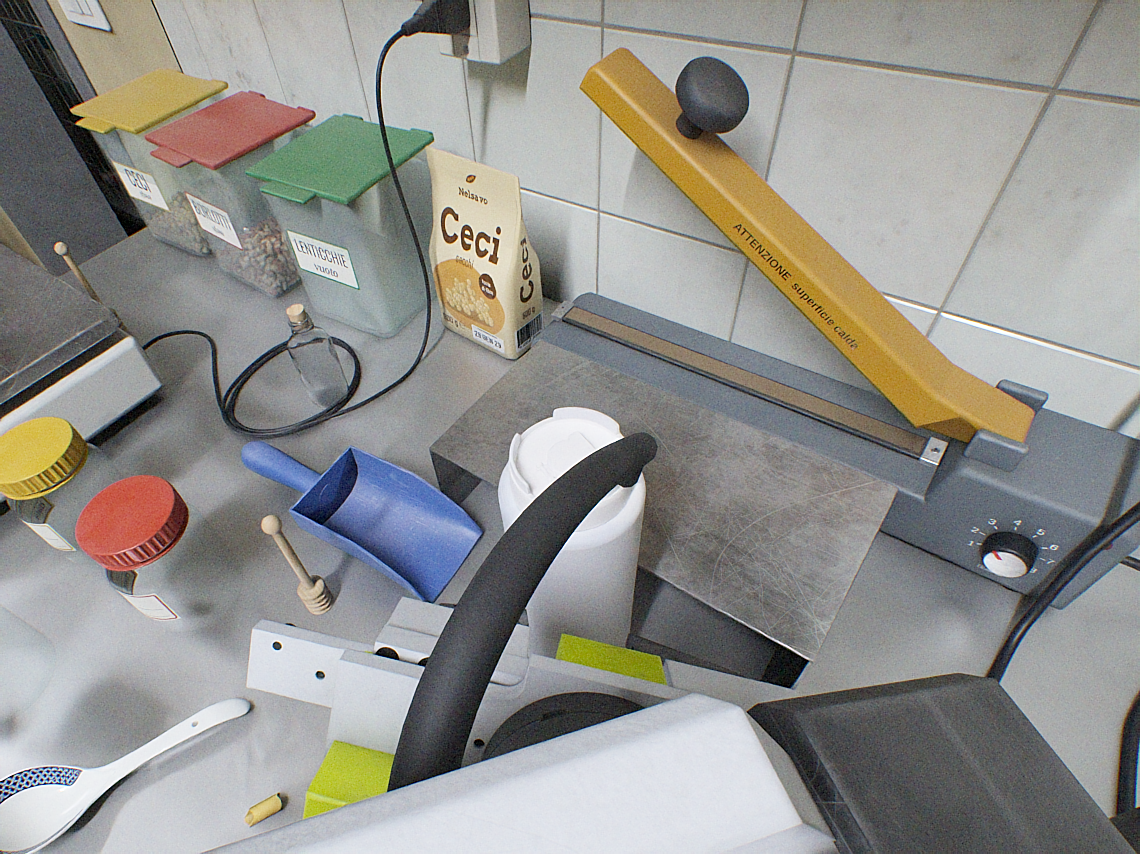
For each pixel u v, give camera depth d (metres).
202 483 0.584
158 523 0.421
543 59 0.547
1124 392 0.444
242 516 0.556
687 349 0.545
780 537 0.424
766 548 0.420
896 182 0.446
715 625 0.454
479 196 0.562
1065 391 0.467
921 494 0.440
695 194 0.418
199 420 0.636
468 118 0.639
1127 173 0.371
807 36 0.422
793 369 0.524
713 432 0.485
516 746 0.151
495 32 0.507
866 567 0.471
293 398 0.643
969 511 0.421
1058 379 0.465
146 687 0.466
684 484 0.458
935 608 0.447
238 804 0.411
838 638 0.440
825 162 0.465
